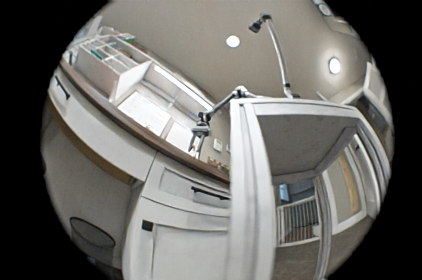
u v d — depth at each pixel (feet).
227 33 3.532
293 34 2.768
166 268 0.431
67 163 0.630
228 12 2.583
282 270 1.022
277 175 1.390
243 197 0.302
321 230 0.654
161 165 0.994
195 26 3.247
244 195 0.305
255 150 0.407
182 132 3.508
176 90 3.532
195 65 4.953
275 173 1.340
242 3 2.044
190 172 1.209
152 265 0.378
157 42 3.715
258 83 5.449
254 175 0.352
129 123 0.812
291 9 1.525
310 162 1.114
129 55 2.020
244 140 0.480
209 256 0.777
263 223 0.234
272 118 0.563
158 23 2.795
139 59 2.482
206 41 3.919
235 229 0.239
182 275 0.447
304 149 0.927
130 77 2.114
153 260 0.426
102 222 0.828
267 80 5.216
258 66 4.700
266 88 5.597
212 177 1.397
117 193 1.419
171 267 0.467
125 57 1.782
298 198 10.261
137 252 0.381
